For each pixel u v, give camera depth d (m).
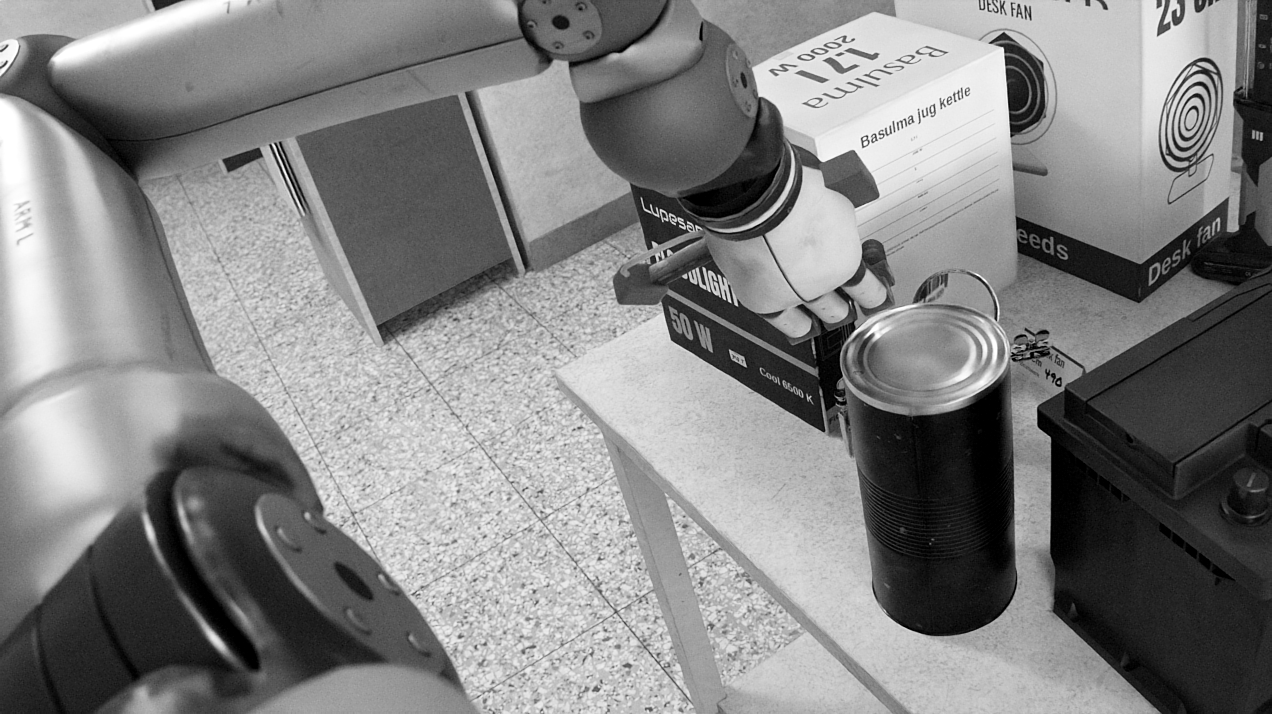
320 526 0.283
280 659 0.217
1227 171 0.932
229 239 3.500
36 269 0.348
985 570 0.670
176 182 4.113
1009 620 0.697
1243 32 2.278
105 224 0.378
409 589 1.963
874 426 0.620
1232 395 0.547
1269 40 0.768
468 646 1.816
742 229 0.513
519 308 2.675
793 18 2.872
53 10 3.748
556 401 2.326
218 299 3.151
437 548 2.037
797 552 0.795
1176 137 0.860
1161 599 0.579
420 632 0.282
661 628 1.750
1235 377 0.557
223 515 0.245
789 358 0.876
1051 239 0.982
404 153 2.514
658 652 1.711
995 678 0.664
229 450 0.299
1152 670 0.616
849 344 0.654
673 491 0.891
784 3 2.838
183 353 0.339
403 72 0.412
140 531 0.233
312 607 0.238
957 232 0.923
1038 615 0.694
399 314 2.800
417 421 2.391
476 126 2.657
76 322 0.326
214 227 3.621
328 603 0.244
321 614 0.239
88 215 0.378
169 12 0.437
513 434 2.268
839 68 0.903
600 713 1.640
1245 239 0.880
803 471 0.863
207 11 0.425
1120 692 0.630
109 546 0.237
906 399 0.599
